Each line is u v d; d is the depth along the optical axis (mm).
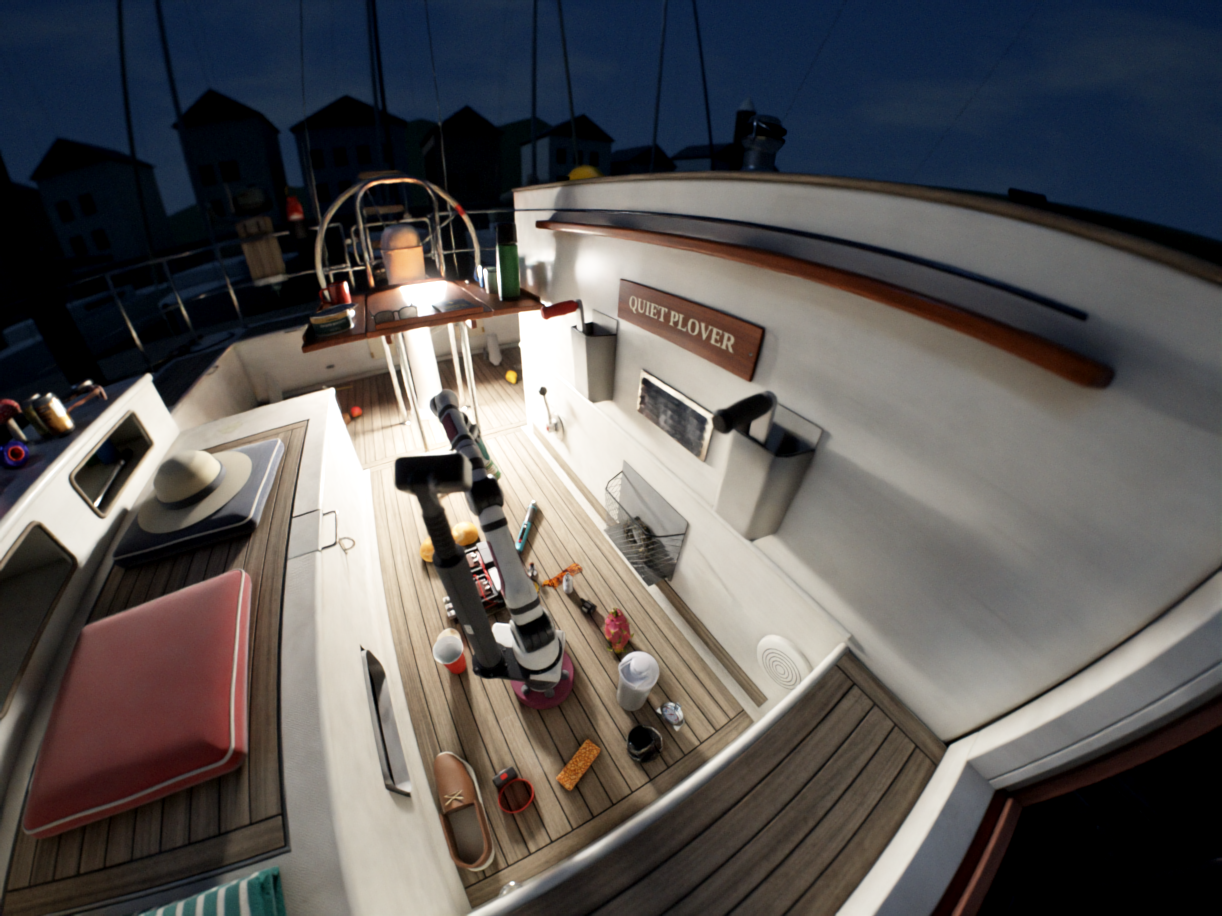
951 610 407
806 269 425
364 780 477
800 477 583
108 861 209
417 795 656
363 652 748
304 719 432
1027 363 277
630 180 716
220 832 290
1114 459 223
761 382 609
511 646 808
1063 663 282
